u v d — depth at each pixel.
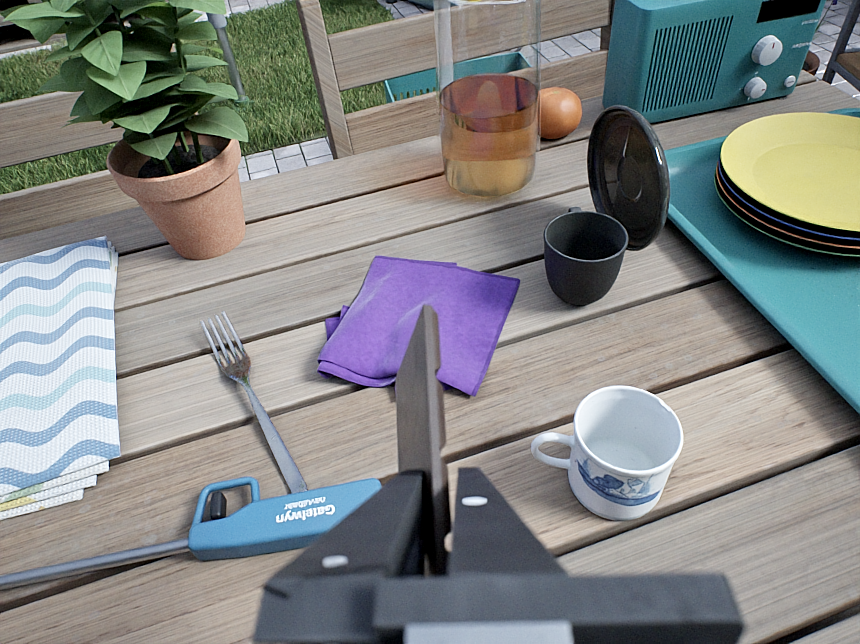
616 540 0.396
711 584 0.088
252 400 0.484
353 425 0.474
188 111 0.534
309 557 0.109
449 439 0.458
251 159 2.213
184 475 0.454
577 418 0.386
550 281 0.530
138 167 0.606
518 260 0.594
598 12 0.878
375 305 0.539
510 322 0.536
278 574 0.101
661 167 0.492
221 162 0.560
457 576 0.097
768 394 0.464
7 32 3.352
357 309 0.536
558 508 0.414
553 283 0.526
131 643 0.375
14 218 0.774
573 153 0.715
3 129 0.719
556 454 0.442
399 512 0.138
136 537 0.423
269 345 0.540
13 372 0.528
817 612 0.357
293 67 2.633
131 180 0.542
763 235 0.585
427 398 0.185
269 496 0.437
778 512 0.400
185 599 0.391
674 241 0.594
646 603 0.087
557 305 0.546
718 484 0.417
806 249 0.544
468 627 0.086
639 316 0.529
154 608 0.388
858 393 0.432
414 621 0.087
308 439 0.468
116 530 0.428
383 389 0.496
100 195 0.791
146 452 0.478
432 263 0.595
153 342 0.553
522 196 0.664
